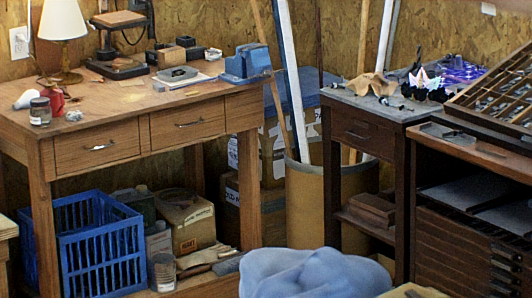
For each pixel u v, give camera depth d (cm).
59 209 490.1
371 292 239.5
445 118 426.1
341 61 551.3
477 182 435.3
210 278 488.5
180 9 519.2
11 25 478.5
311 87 530.0
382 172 544.9
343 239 497.9
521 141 402.0
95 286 477.5
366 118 444.6
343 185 491.0
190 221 506.1
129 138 451.5
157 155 529.9
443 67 480.5
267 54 467.7
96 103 454.9
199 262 498.5
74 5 470.0
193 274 490.1
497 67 438.8
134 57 506.7
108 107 450.4
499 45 474.3
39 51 485.3
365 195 472.3
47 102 430.1
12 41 479.8
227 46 536.6
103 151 446.7
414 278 443.4
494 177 439.0
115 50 506.7
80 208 495.4
